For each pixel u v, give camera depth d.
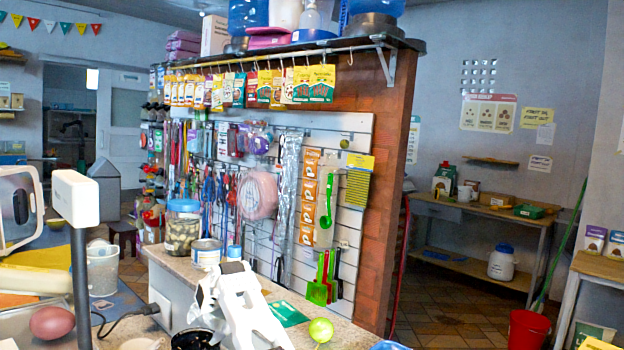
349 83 1.932
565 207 3.259
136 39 5.605
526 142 3.468
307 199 2.014
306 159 1.991
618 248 2.126
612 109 2.176
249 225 2.541
